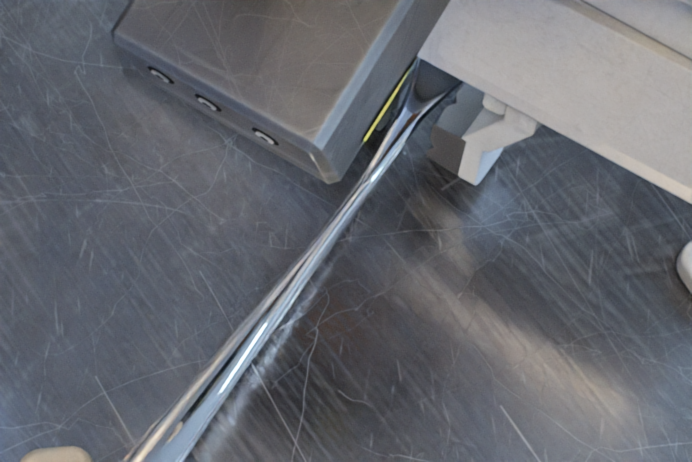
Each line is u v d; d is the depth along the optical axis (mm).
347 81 232
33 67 382
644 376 359
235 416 349
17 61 383
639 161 307
